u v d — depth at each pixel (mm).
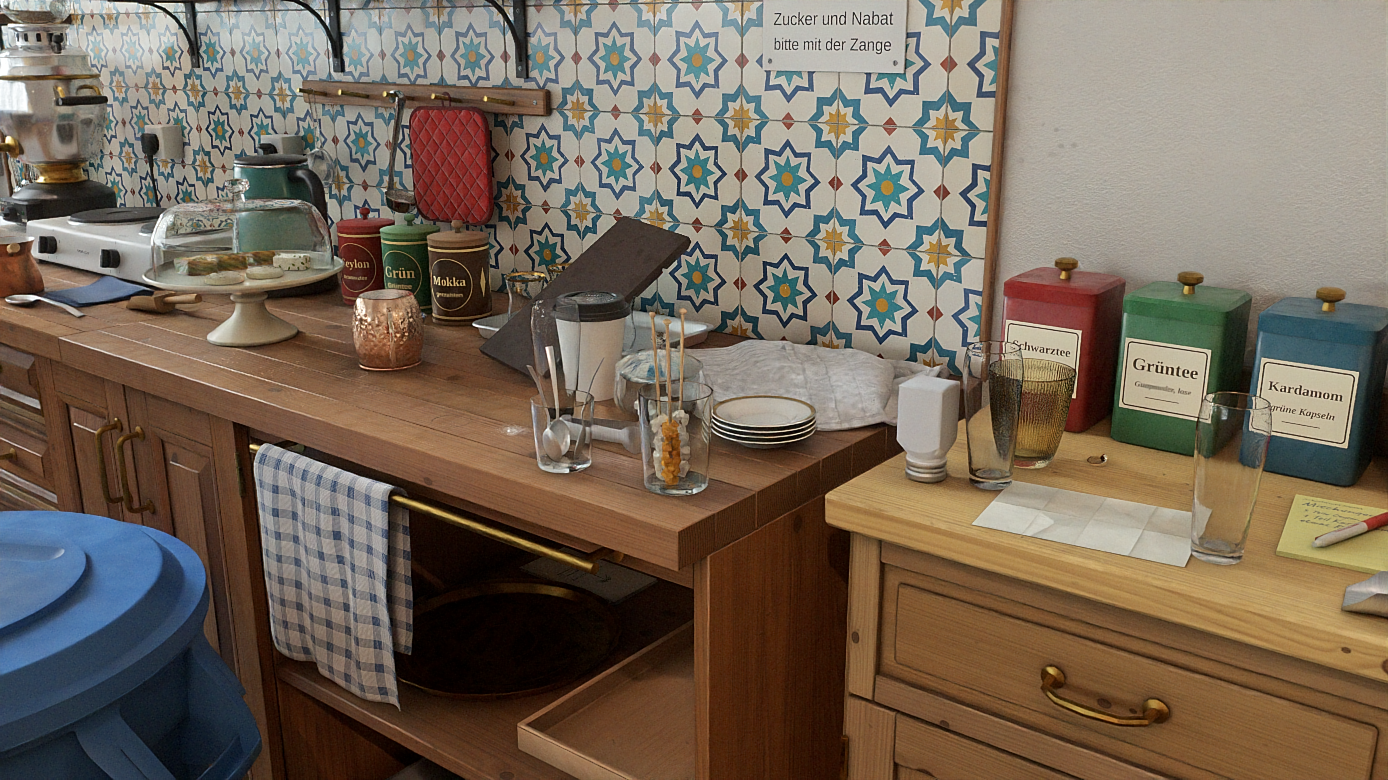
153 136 2496
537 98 1854
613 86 1776
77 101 2392
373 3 2064
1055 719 1093
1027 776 1114
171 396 1579
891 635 1185
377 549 1335
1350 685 919
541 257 1949
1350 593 939
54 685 1172
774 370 1458
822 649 1318
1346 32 1193
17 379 1960
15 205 2465
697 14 1654
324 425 1374
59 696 1161
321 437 1383
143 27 2529
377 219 1942
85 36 2684
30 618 1246
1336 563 991
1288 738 960
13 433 2033
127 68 2603
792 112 1596
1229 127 1279
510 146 1936
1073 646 1059
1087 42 1350
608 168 1818
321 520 1381
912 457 1178
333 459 1459
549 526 1172
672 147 1733
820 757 1358
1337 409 1147
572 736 1473
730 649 1170
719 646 1154
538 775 1409
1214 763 1003
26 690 1154
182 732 1367
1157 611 974
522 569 1937
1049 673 1071
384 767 1851
